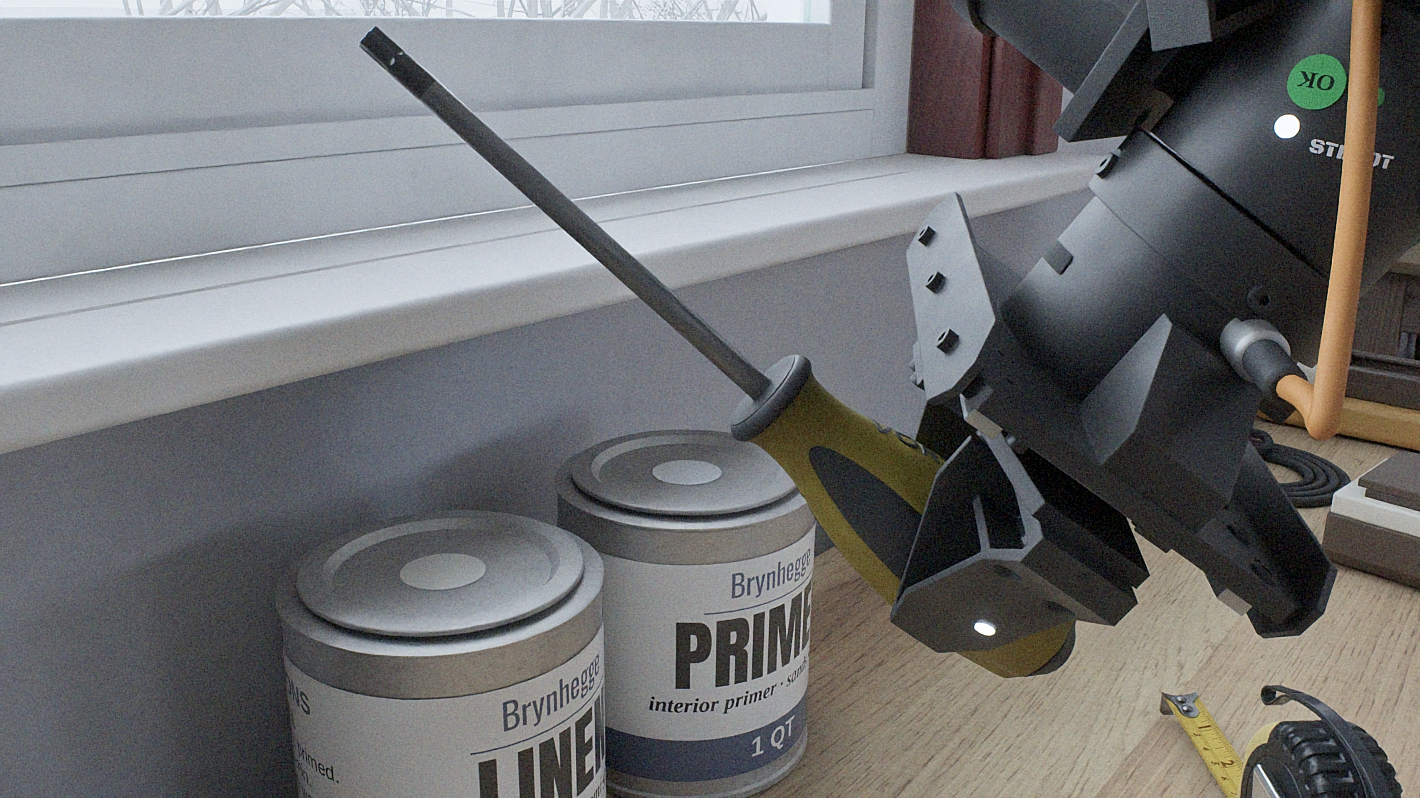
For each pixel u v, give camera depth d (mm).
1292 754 412
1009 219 923
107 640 417
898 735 537
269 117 496
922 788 499
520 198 603
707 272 529
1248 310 238
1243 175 237
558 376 570
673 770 480
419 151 549
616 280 484
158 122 460
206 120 475
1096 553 238
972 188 716
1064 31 262
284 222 502
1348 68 226
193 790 455
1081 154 914
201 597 443
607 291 481
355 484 489
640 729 477
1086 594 235
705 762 480
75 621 406
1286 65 233
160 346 346
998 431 234
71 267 436
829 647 612
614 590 465
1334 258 211
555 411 573
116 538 413
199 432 430
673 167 690
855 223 617
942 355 242
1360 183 212
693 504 460
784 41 762
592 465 499
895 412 838
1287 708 561
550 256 484
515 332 543
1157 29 240
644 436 533
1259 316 239
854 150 835
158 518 424
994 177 763
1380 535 686
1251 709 560
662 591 458
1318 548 245
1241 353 234
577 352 577
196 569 439
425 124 549
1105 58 251
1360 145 214
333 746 374
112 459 406
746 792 490
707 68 709
